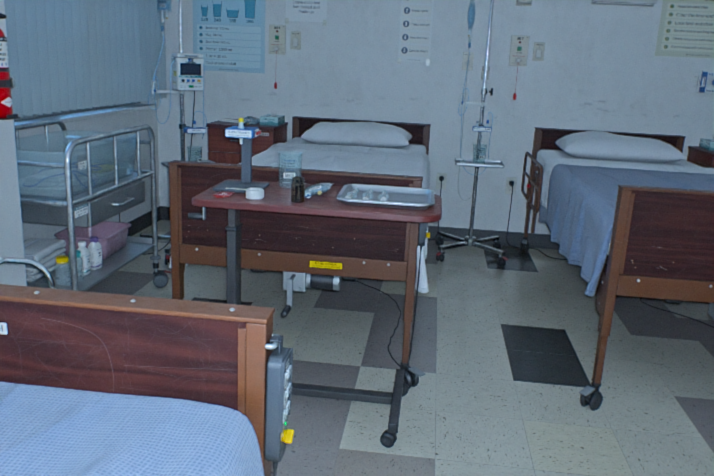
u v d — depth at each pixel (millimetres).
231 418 977
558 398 2565
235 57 4610
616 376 2773
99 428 931
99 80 3801
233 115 4711
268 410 1054
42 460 852
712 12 4200
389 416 2190
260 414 1064
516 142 4532
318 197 2165
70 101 3520
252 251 2521
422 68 4486
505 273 4074
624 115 4410
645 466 2150
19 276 2613
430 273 4004
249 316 1031
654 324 3366
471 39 4406
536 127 4378
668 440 2308
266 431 1064
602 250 2437
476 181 4286
